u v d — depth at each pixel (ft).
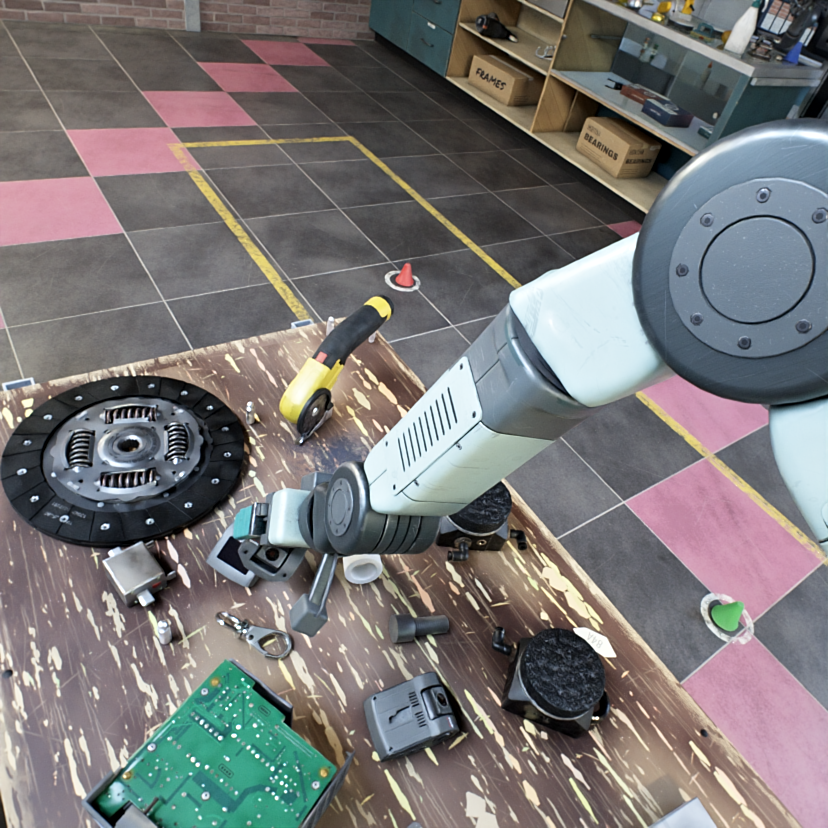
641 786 2.060
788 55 10.262
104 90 11.189
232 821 1.482
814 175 0.635
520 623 2.398
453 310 8.484
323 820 1.806
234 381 3.010
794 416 0.725
